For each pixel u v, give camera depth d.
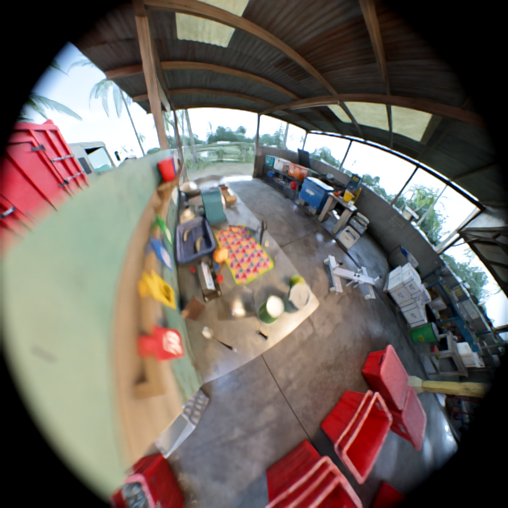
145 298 0.138
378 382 0.446
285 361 0.849
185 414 0.304
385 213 1.971
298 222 2.259
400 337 0.803
